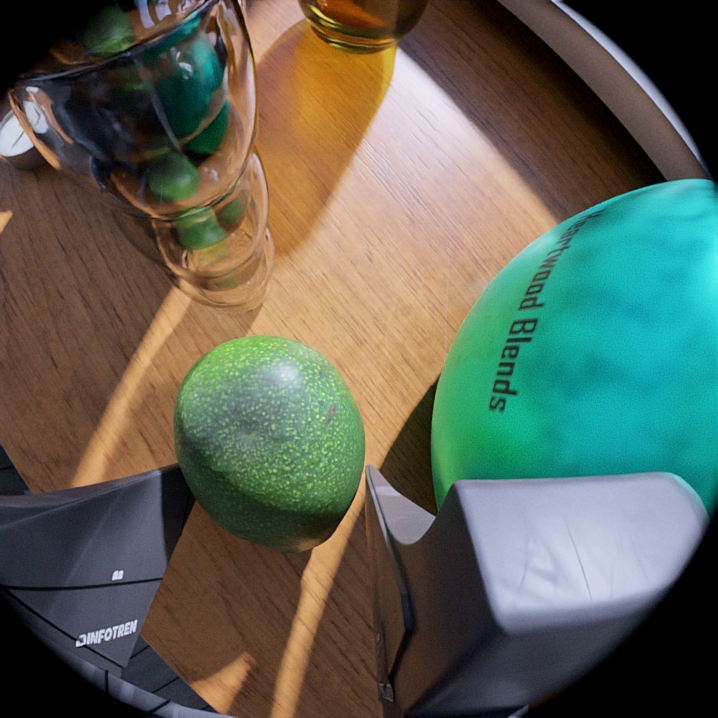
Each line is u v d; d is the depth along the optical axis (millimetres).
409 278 187
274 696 151
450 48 214
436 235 192
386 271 186
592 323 83
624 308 78
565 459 79
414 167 197
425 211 194
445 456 123
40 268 168
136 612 94
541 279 105
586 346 82
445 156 200
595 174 211
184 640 151
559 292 96
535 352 94
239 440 92
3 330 162
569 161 210
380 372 179
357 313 182
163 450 163
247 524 101
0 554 54
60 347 164
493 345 111
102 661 78
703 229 73
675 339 67
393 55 207
